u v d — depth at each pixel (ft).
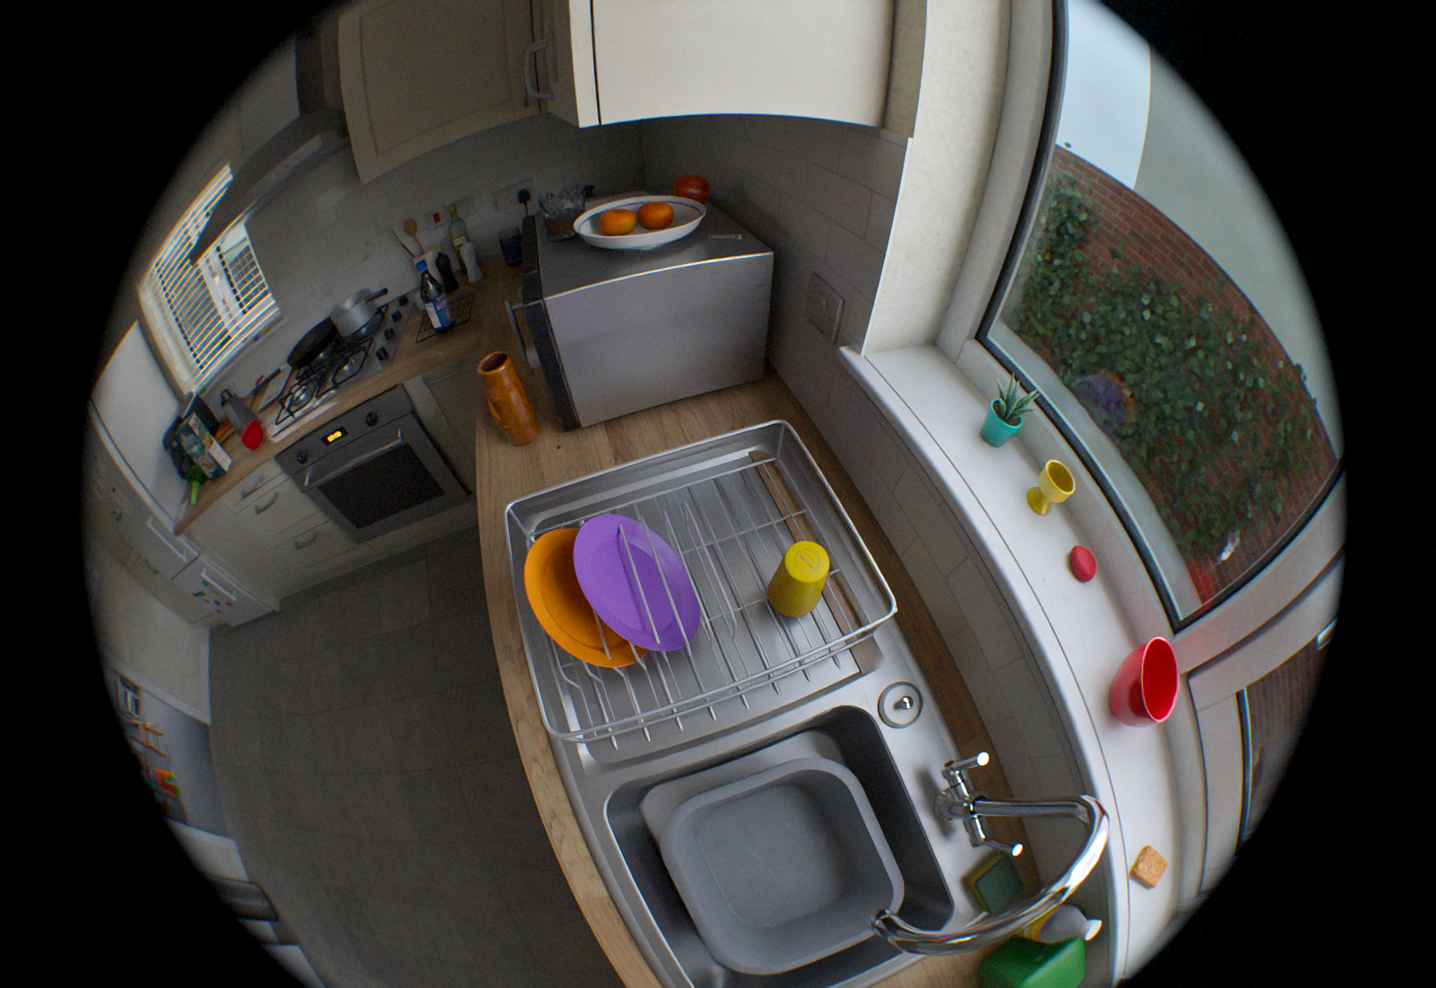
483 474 2.375
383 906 2.234
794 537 2.150
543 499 2.262
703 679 1.788
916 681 1.723
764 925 1.440
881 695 1.687
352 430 3.184
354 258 3.185
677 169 3.089
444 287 3.702
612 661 1.532
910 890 1.415
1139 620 1.042
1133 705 0.768
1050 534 1.348
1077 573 1.219
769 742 2.006
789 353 2.551
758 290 2.131
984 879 1.031
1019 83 0.630
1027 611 1.187
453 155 2.890
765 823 1.820
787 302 2.332
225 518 2.820
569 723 1.592
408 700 4.168
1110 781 0.768
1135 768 0.752
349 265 3.209
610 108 0.818
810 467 2.385
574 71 0.671
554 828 1.367
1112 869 0.514
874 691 1.713
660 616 1.720
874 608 1.930
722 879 1.629
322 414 2.849
